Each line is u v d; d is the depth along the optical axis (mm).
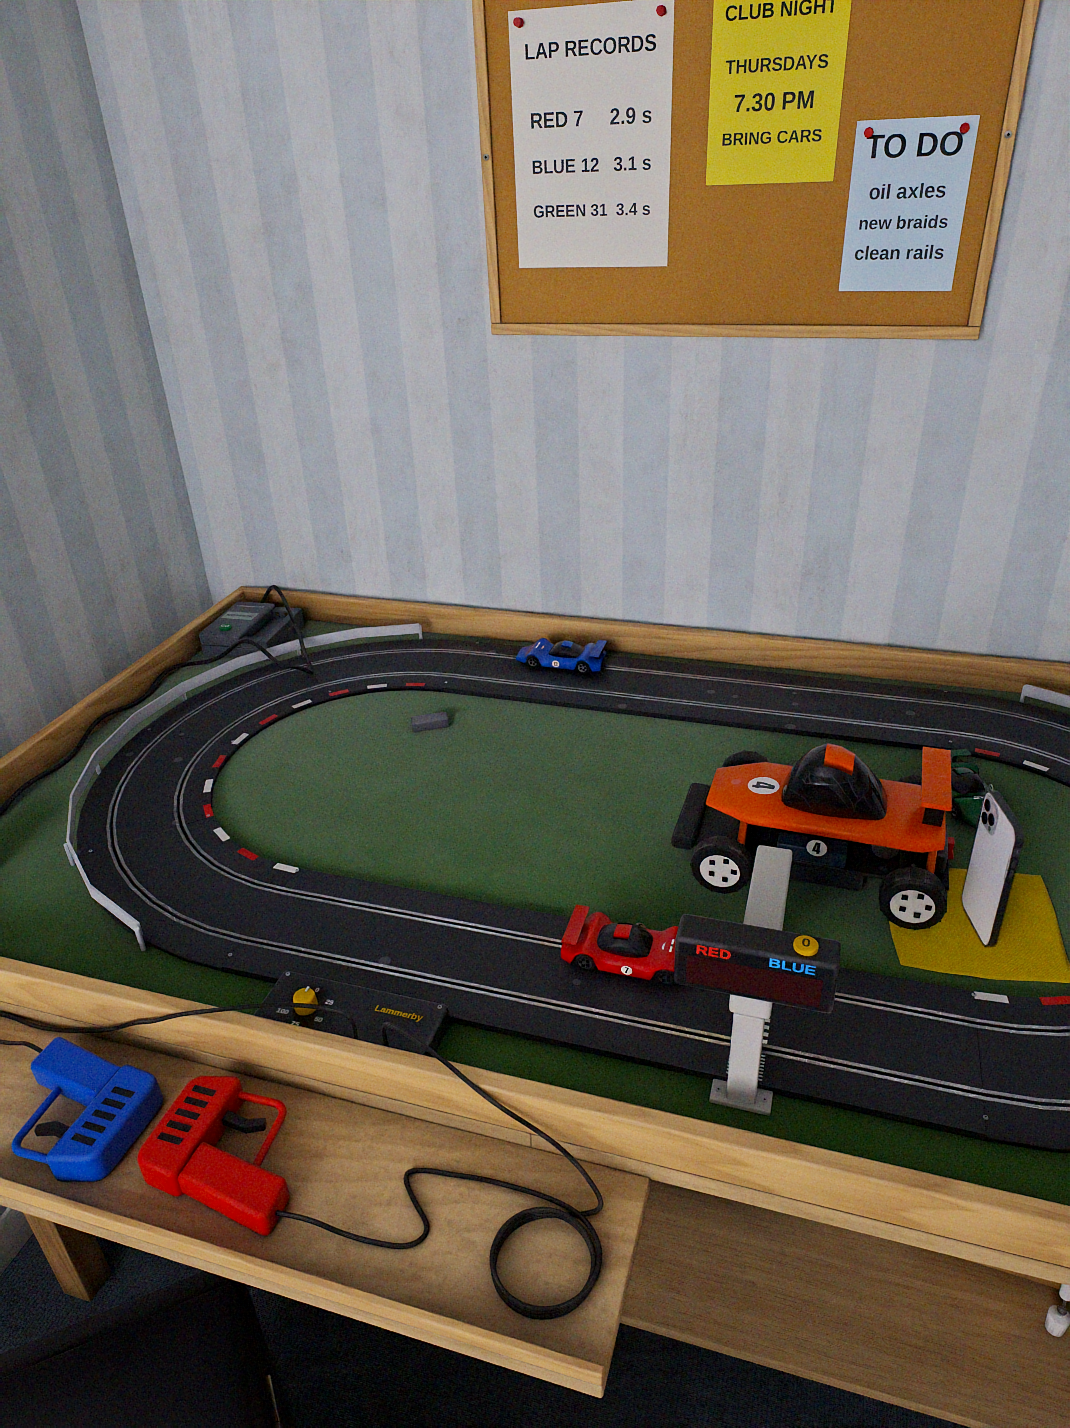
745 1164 738
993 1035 856
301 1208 770
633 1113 760
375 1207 768
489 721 1369
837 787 977
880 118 1113
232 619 1603
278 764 1297
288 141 1334
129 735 1378
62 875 1115
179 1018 871
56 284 1352
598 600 1541
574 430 1416
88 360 1424
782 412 1317
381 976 948
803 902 1024
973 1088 810
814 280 1215
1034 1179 747
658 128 1183
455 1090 801
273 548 1679
